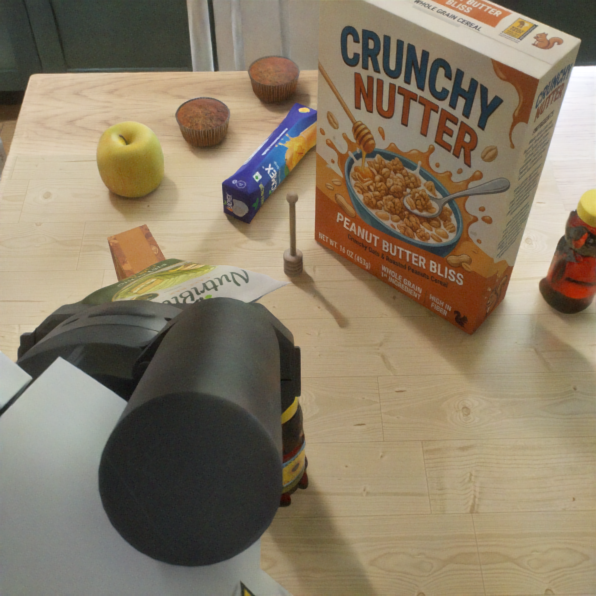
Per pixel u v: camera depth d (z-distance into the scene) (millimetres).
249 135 1024
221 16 1980
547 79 611
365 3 661
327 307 854
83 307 373
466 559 687
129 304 293
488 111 645
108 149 906
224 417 153
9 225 925
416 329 837
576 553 691
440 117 681
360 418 771
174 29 2012
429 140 705
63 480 171
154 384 163
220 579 183
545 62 609
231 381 164
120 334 249
